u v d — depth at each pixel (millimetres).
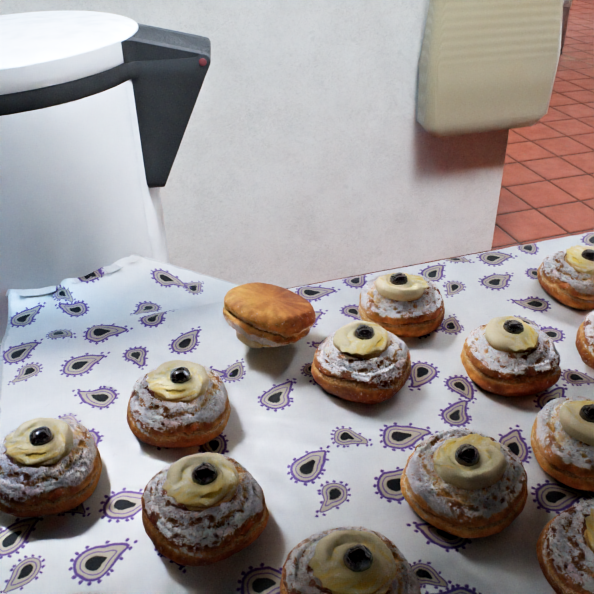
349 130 1396
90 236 801
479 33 1289
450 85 1328
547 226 1791
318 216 1484
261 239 1472
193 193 1366
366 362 599
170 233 1398
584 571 420
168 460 558
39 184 736
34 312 780
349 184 1465
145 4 1147
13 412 613
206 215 1401
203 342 698
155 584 459
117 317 763
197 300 841
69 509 506
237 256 1476
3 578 463
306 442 572
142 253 883
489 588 448
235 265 1487
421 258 1635
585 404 529
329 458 556
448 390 623
